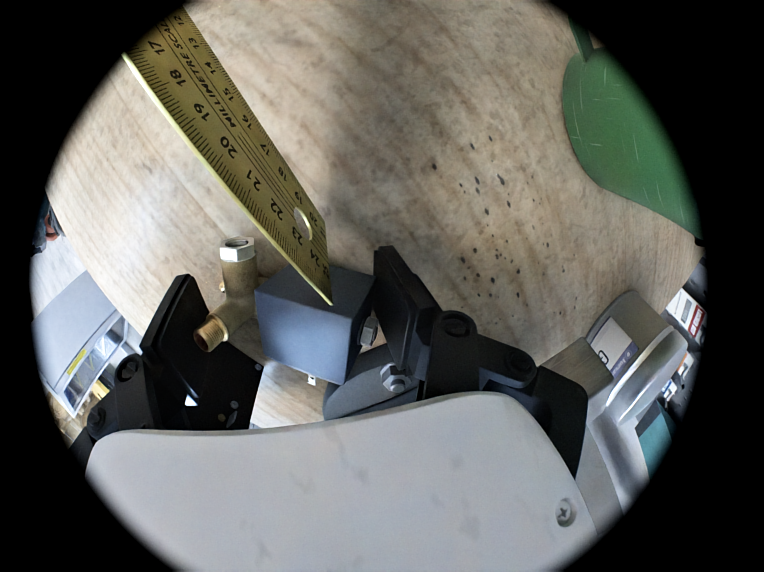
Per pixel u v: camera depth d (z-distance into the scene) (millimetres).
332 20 55
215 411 93
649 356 82
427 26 57
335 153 85
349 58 65
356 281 94
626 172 52
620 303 120
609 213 94
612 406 104
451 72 68
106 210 84
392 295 82
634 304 111
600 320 131
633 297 116
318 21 55
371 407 136
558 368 94
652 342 84
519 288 118
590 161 71
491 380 65
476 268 112
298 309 78
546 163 84
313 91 72
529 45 55
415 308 69
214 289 114
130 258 101
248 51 59
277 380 151
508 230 102
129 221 90
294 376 148
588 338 139
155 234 96
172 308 65
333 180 91
